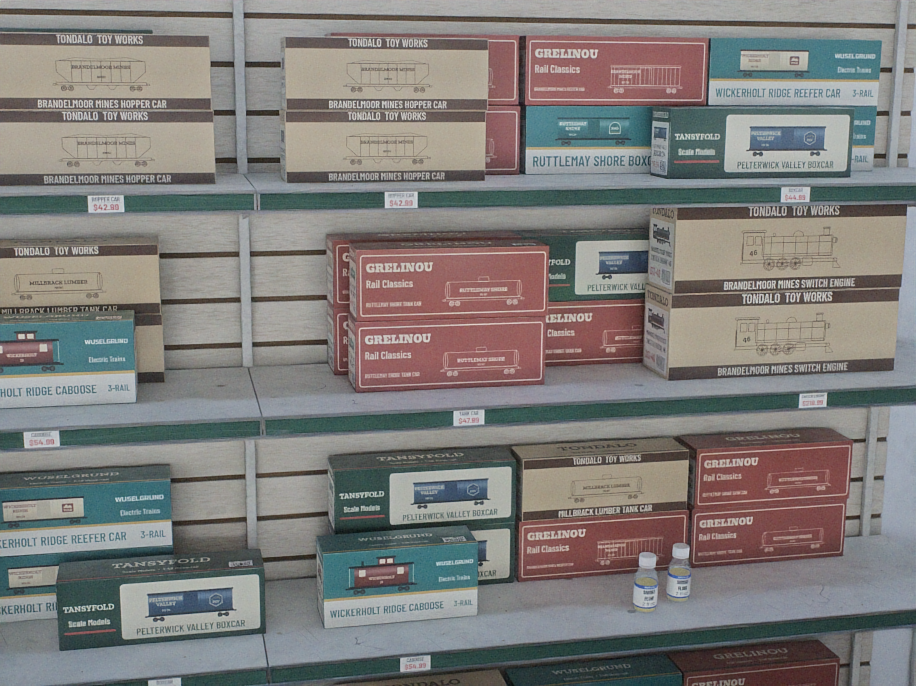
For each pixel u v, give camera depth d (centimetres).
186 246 211.2
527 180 198.4
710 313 206.9
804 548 235.5
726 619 209.4
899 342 239.7
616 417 195.7
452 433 227.4
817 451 231.9
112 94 182.2
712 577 227.1
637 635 203.5
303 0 207.6
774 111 204.1
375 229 217.4
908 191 198.8
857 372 214.7
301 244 215.2
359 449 224.3
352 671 194.5
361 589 204.8
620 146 212.8
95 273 198.5
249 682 191.3
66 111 181.4
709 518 230.1
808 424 242.3
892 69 231.8
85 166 183.3
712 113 202.1
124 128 183.4
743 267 206.5
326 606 204.0
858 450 245.7
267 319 216.4
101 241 201.6
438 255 196.9
